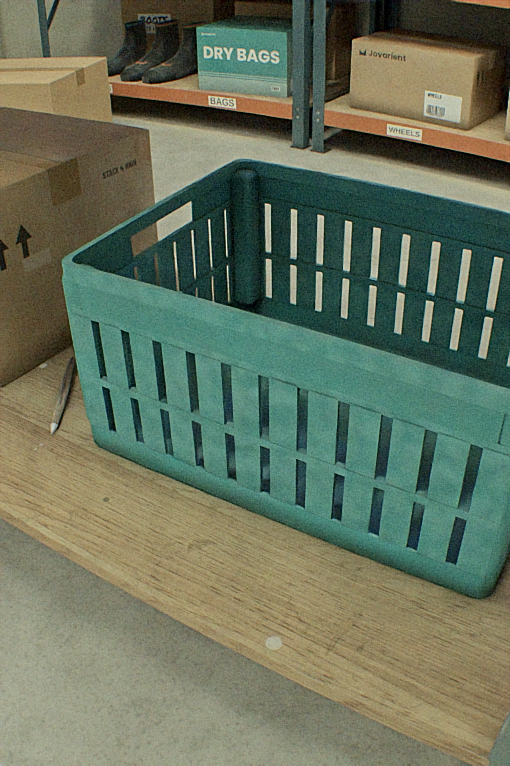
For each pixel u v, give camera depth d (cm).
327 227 87.9
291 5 223.6
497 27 209.1
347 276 90.0
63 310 92.7
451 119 187.7
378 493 73.2
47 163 84.0
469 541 59.2
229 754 69.4
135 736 70.9
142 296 63.5
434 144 189.6
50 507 72.5
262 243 94.1
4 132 96.1
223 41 210.0
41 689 75.0
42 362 92.9
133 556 67.5
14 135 94.6
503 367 85.7
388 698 55.3
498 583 64.2
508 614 61.4
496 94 196.8
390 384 55.0
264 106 211.0
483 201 181.0
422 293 85.9
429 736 52.8
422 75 185.7
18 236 82.6
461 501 72.0
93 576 88.1
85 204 89.5
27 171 82.3
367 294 90.2
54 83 188.9
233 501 72.2
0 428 82.5
